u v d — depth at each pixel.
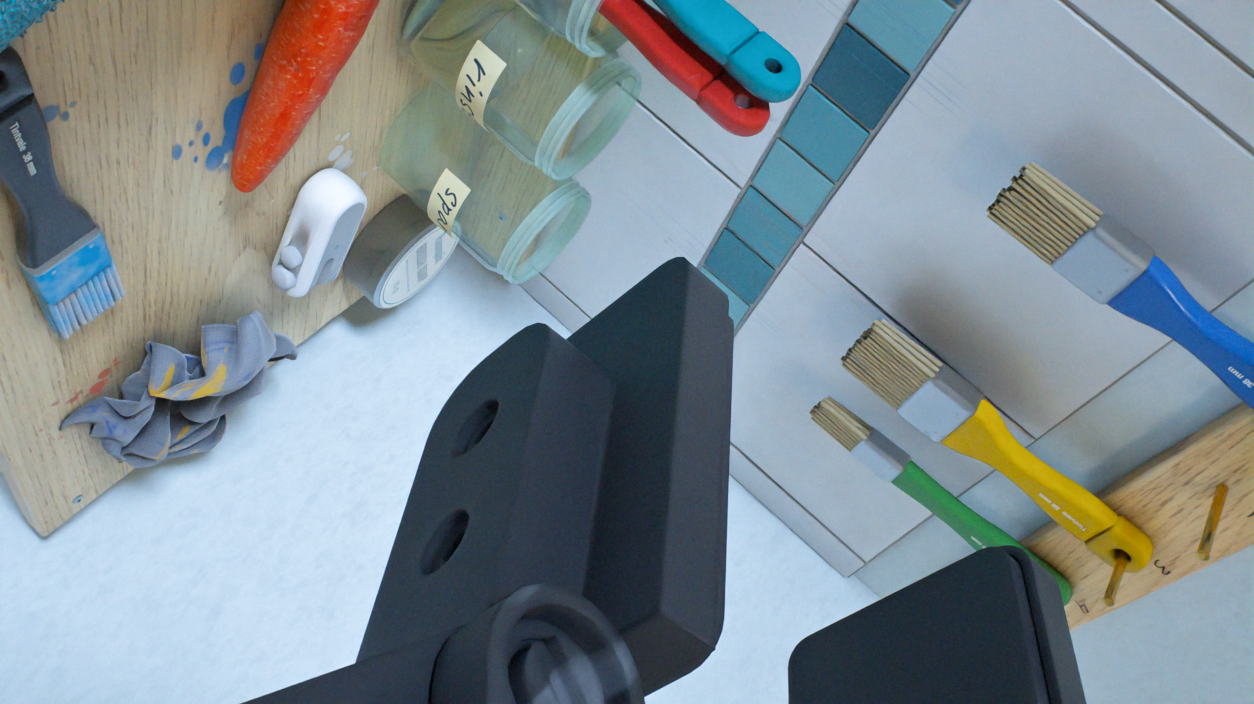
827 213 0.743
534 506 0.081
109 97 0.531
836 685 0.127
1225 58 0.526
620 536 0.081
